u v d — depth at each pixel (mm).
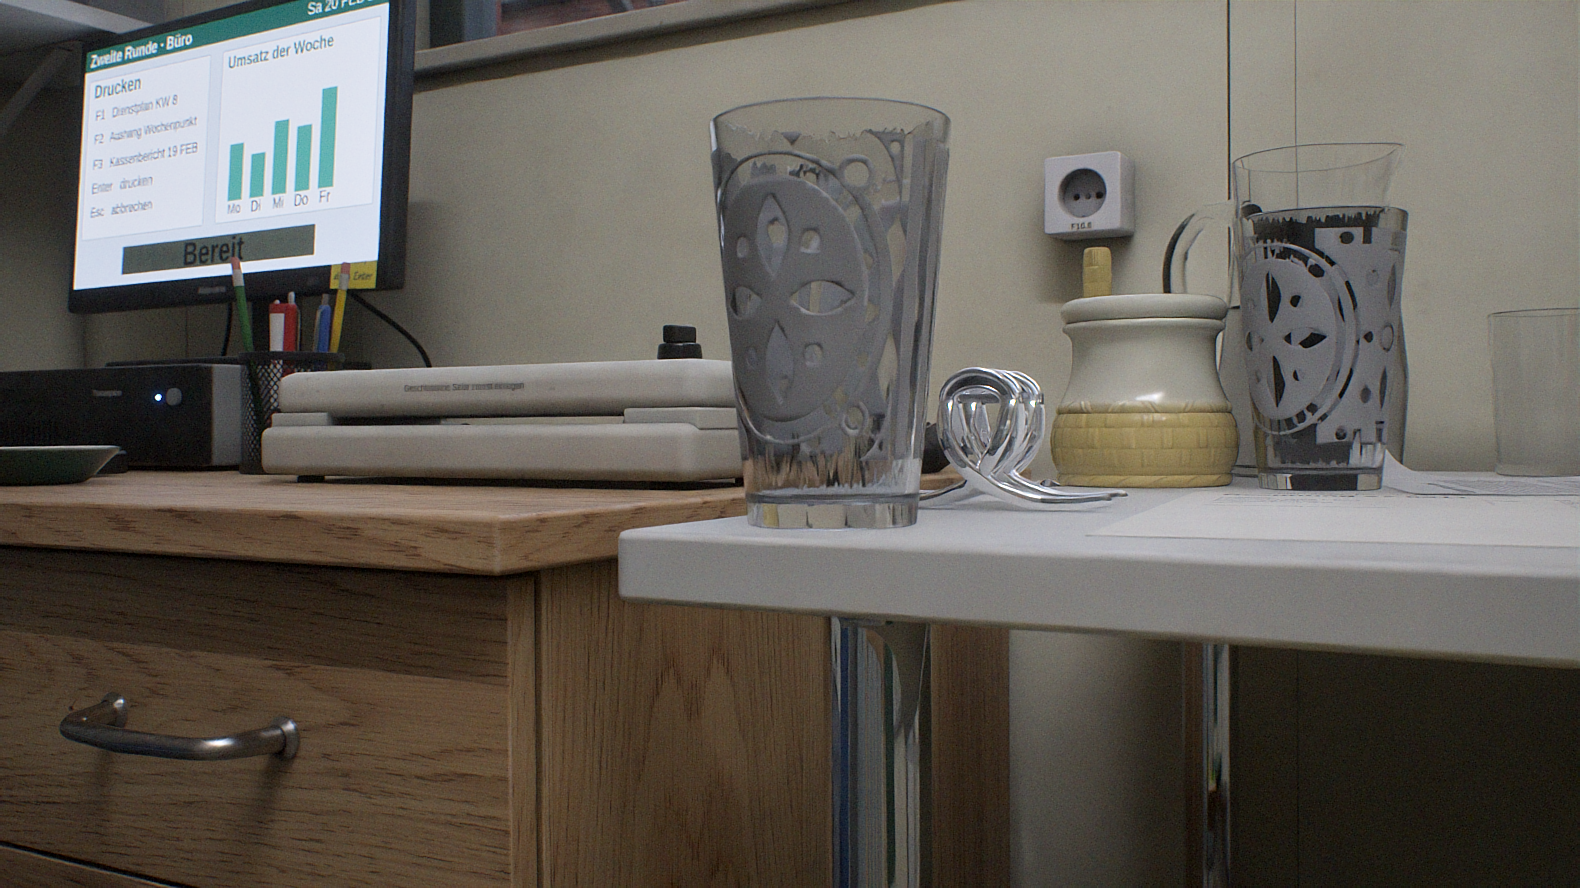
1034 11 1156
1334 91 1041
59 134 1757
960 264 1191
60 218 1758
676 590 466
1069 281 1144
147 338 1727
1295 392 712
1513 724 987
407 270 1509
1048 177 1104
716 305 1314
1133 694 1122
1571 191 965
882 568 428
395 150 1240
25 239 1718
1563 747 972
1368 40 1029
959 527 483
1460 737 1004
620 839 653
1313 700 1054
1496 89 988
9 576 762
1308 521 495
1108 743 1132
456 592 601
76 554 732
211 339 1668
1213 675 977
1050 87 1150
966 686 1037
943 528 479
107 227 1458
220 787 678
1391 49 1021
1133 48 1115
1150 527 472
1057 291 1149
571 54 1395
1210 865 979
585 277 1390
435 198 1488
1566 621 337
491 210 1449
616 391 797
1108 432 761
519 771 592
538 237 1419
